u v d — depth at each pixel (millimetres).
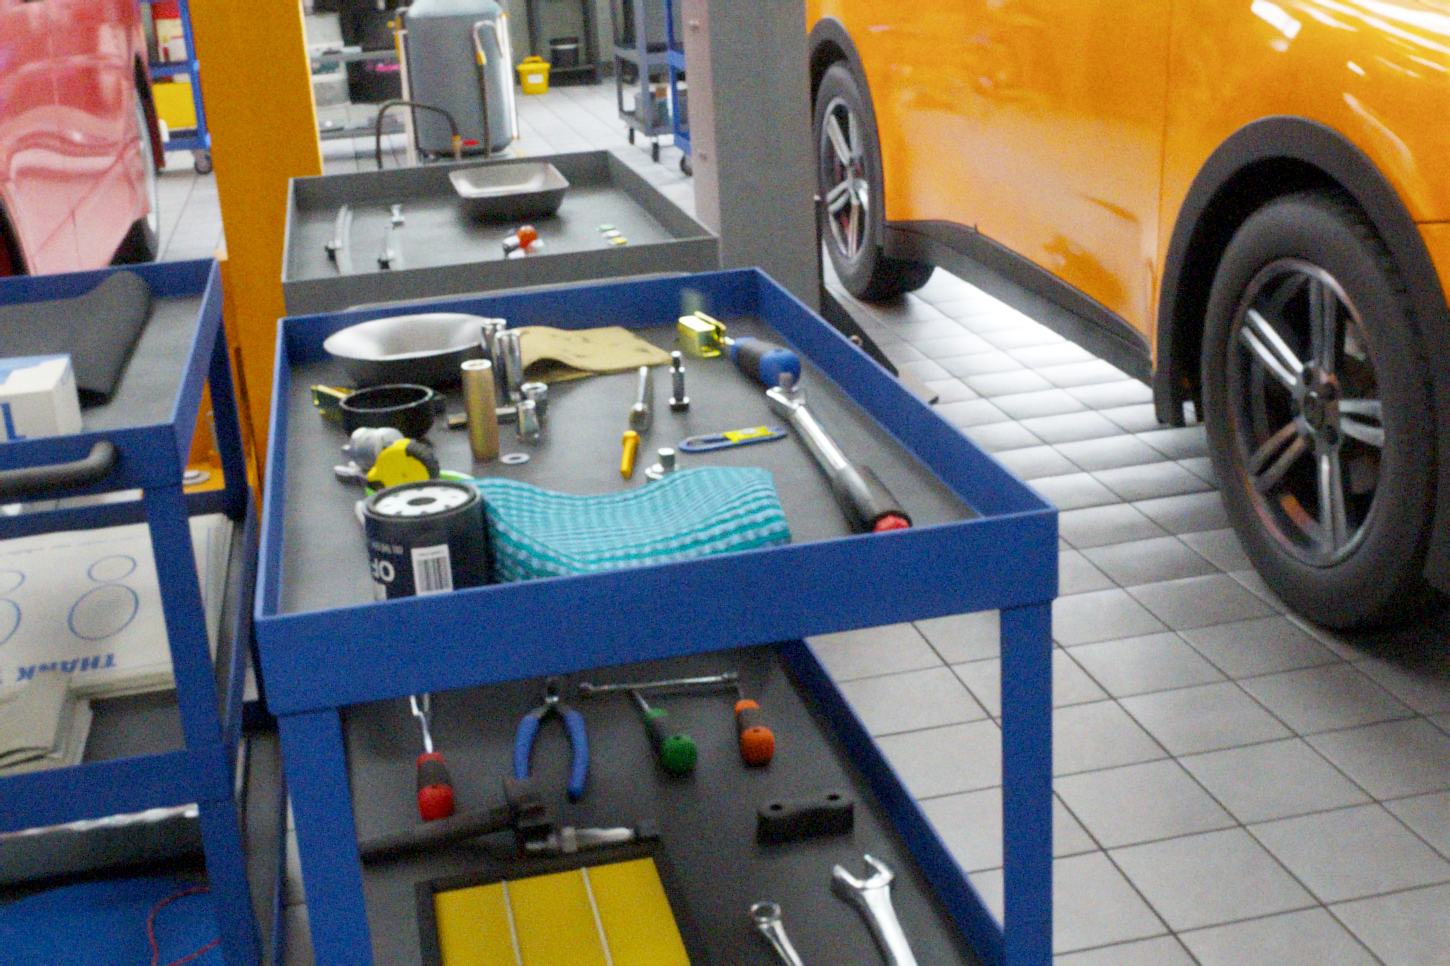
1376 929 2063
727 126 3362
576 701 1678
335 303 1775
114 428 1669
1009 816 1058
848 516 1104
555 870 1313
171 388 1797
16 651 1906
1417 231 2399
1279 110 2717
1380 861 2199
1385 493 2578
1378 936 2050
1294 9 2701
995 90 3907
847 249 5327
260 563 998
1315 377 2793
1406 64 2434
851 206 5412
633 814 1466
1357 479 2815
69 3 4765
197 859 2106
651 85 11371
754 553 967
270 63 3153
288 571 1108
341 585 1079
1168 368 3191
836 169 5415
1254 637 2846
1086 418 4017
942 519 1122
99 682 1823
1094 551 3244
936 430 1194
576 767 1524
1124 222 3374
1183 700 2651
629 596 959
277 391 1358
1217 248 3092
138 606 2011
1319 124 2600
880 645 2910
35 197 4004
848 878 1332
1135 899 2154
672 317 1673
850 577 984
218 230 7165
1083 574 3142
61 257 4278
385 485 1207
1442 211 2353
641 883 1299
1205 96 2962
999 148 3949
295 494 1253
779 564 972
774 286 1607
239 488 2325
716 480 1102
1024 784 1054
